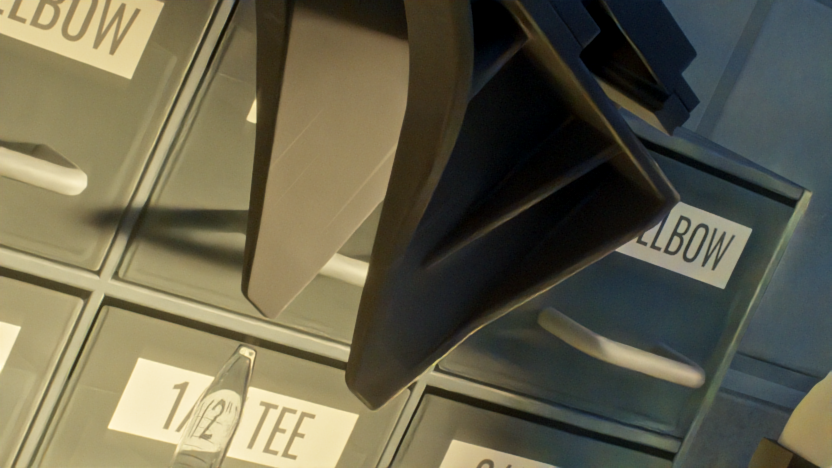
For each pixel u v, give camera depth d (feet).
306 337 2.819
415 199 1.651
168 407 2.729
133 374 2.685
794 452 2.508
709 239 3.134
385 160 1.863
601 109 1.646
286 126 1.791
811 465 2.539
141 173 2.609
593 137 1.690
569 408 3.119
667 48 1.698
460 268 1.727
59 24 2.471
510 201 1.695
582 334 2.960
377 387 1.744
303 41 1.769
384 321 1.711
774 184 3.179
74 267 2.606
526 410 3.069
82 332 2.635
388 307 1.705
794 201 3.224
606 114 1.650
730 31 4.167
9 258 2.547
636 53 1.752
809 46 4.289
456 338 1.751
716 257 3.154
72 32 2.483
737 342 3.249
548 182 1.687
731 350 3.248
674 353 3.130
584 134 1.696
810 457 2.497
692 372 3.054
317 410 2.857
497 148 1.690
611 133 1.667
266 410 2.813
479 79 1.598
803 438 2.505
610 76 1.764
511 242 1.741
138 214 2.622
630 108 1.762
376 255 1.691
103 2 2.491
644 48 1.685
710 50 4.156
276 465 2.852
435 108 1.615
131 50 2.531
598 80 1.768
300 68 1.777
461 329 1.749
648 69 1.706
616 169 1.757
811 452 2.498
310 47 1.775
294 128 1.796
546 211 1.744
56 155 2.489
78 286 2.611
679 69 1.714
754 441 4.481
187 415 2.749
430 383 2.957
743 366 4.509
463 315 1.751
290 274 1.851
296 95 1.785
